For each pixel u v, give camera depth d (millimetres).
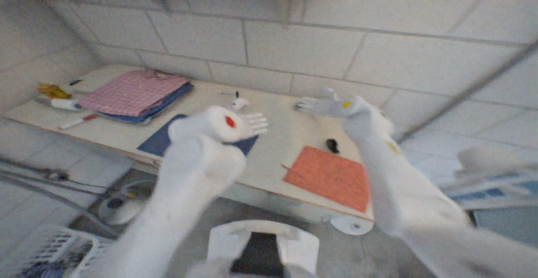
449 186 538
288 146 654
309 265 809
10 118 749
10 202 924
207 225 1249
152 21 723
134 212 1099
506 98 589
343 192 535
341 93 763
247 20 609
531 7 404
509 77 535
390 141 382
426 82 619
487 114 657
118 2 689
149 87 772
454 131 768
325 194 531
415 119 772
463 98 605
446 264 181
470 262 163
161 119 746
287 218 1280
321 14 531
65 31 874
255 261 390
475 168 472
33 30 785
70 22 854
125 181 1467
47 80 881
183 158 232
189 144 237
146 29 762
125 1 677
